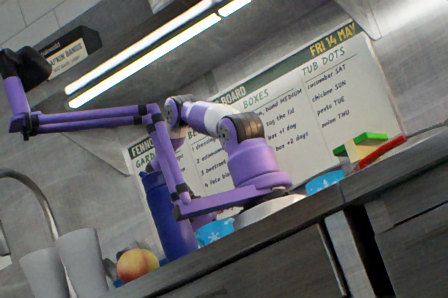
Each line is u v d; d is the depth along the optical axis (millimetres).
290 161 2430
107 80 2359
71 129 1977
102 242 2733
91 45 2363
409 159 1712
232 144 2023
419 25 2271
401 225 1754
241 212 2010
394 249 1762
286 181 1999
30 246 2860
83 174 2758
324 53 2377
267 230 1852
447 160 1716
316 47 2387
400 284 1758
